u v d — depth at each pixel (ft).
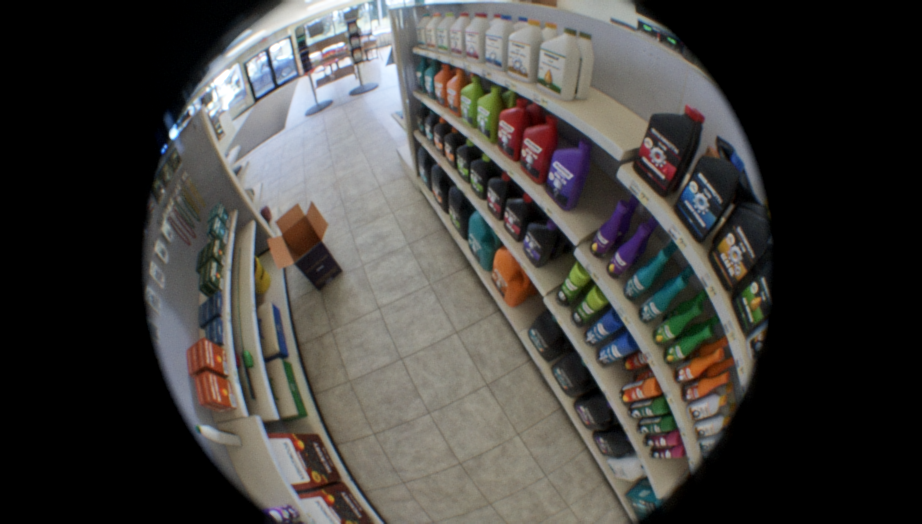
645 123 1.688
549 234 2.586
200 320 2.259
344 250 5.456
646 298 1.910
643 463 1.681
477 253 4.421
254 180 7.545
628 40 1.162
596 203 2.371
